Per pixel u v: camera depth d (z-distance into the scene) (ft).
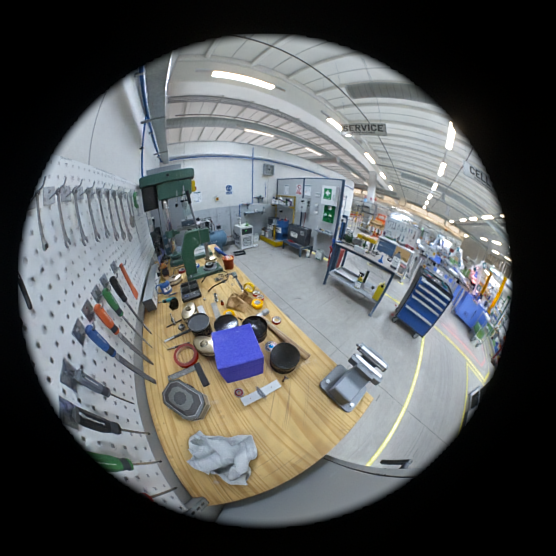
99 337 0.459
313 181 8.895
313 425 0.857
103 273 0.836
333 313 6.058
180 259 3.571
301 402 1.100
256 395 1.161
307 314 6.052
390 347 4.086
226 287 2.770
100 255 0.796
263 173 10.854
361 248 5.411
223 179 9.500
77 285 0.403
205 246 2.882
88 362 0.301
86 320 0.441
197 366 1.378
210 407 1.009
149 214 3.892
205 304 2.339
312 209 10.129
